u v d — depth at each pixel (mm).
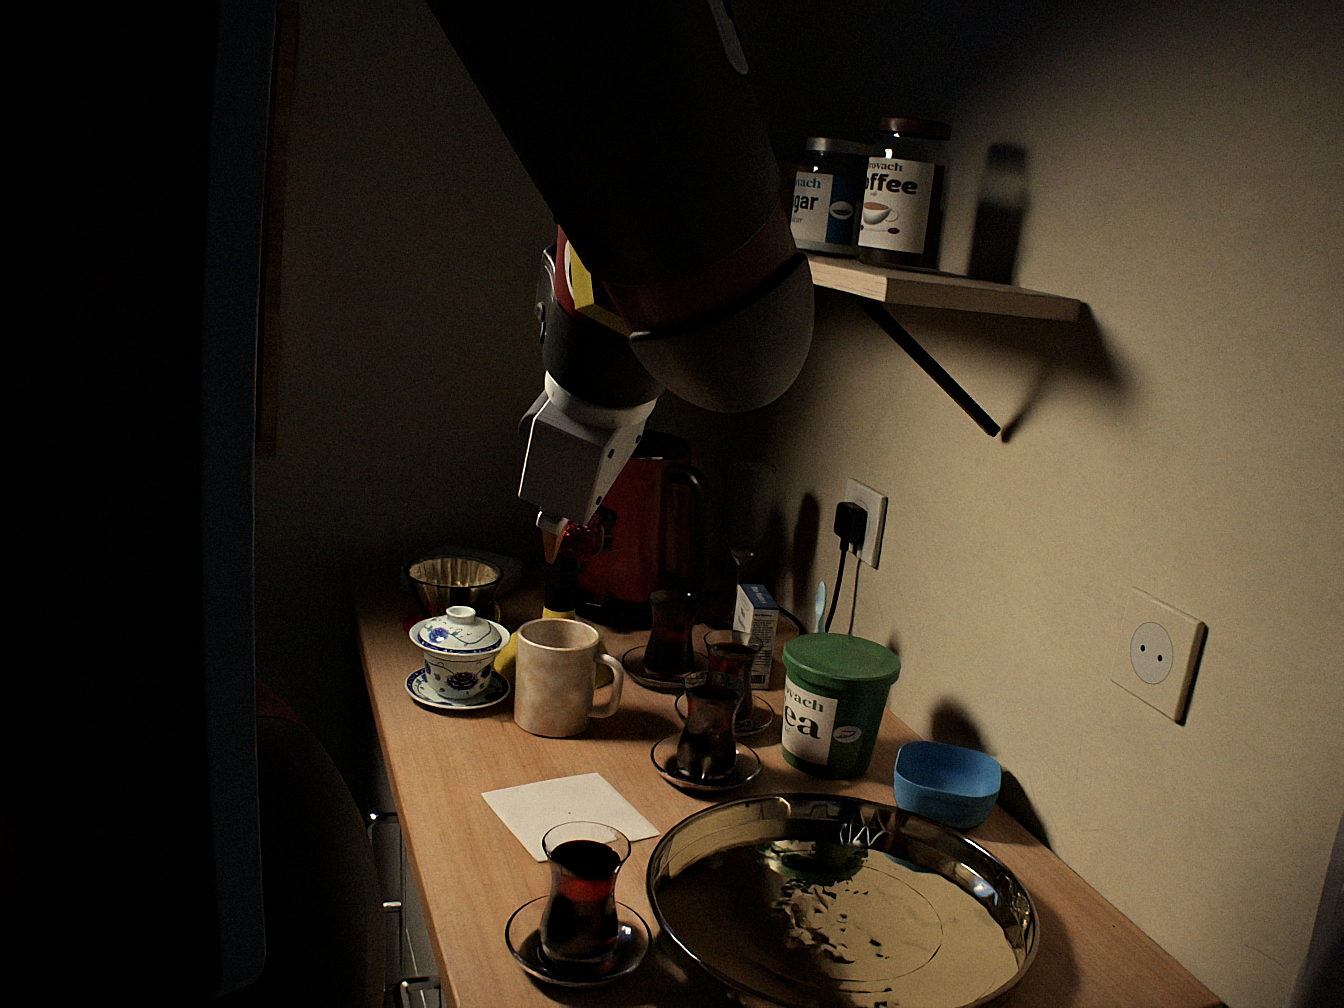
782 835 985
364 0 1356
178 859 139
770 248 453
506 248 1511
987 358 1117
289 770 282
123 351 124
